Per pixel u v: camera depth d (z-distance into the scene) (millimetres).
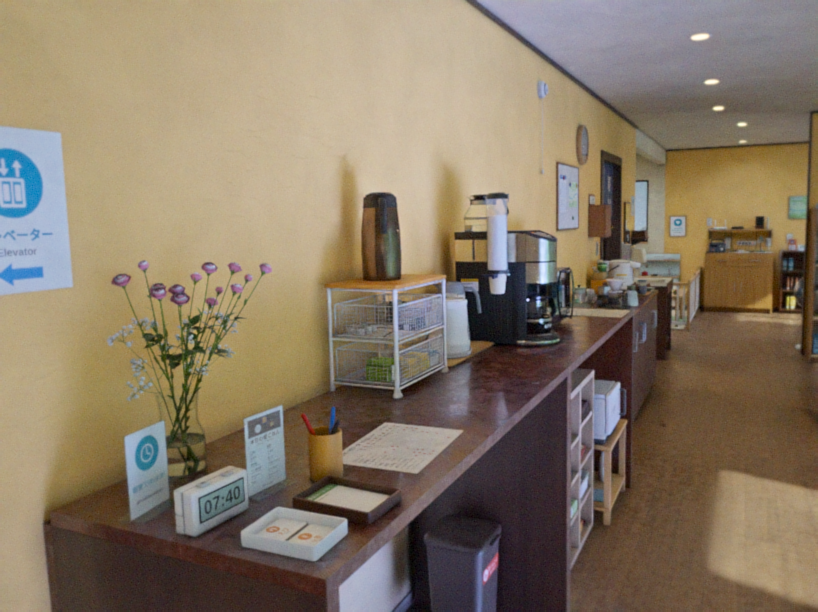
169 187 1520
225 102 1675
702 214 10641
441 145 2865
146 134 1457
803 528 3257
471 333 2817
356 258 2263
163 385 1521
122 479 1426
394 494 1234
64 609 1263
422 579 2668
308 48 1983
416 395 2008
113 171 1384
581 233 5365
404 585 2663
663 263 10951
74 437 1319
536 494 2421
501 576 2518
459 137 3041
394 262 2102
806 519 3351
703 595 2711
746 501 3580
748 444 4456
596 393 3320
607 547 3127
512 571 2496
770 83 5325
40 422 1254
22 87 1203
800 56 4406
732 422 4931
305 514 1160
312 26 1998
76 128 1304
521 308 2715
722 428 4800
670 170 10770
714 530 3264
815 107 6627
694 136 8947
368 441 1597
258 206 1801
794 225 10111
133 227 1433
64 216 1285
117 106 1388
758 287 10053
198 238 1606
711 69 4756
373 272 2096
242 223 1745
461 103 3051
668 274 10937
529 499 2435
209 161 1631
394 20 2456
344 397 2005
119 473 1418
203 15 1598
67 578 1248
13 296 1200
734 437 4602
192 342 1336
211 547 1093
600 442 3324
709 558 3000
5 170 1179
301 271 1984
